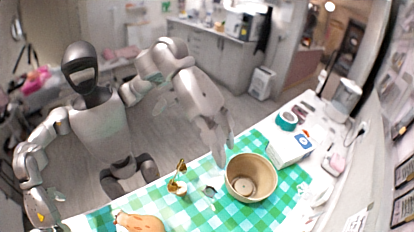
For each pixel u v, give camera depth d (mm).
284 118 739
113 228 337
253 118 2198
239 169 525
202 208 438
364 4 2115
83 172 1249
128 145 580
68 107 405
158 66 237
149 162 750
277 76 2397
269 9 1827
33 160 168
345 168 519
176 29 3271
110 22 2984
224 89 2711
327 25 4624
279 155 550
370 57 709
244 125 2070
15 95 1307
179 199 453
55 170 1151
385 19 488
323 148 670
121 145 547
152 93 2418
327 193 402
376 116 506
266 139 690
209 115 229
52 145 1370
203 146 1743
